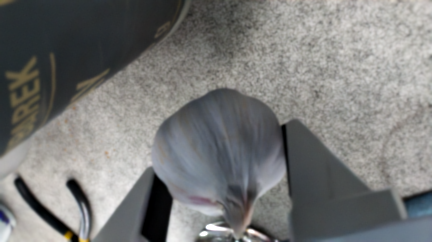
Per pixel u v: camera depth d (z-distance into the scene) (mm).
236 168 123
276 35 159
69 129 252
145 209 137
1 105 85
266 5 154
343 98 162
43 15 88
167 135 130
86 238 315
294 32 155
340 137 173
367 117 162
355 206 89
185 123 126
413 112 153
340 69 156
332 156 110
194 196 130
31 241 379
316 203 99
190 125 125
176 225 263
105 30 111
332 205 92
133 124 225
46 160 286
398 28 139
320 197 100
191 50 180
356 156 175
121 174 257
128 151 241
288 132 128
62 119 251
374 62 149
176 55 186
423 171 165
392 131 161
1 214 348
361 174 179
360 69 153
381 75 150
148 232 131
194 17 170
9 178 326
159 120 214
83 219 297
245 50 169
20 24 83
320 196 100
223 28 167
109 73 133
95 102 228
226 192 122
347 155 177
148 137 226
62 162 279
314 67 160
